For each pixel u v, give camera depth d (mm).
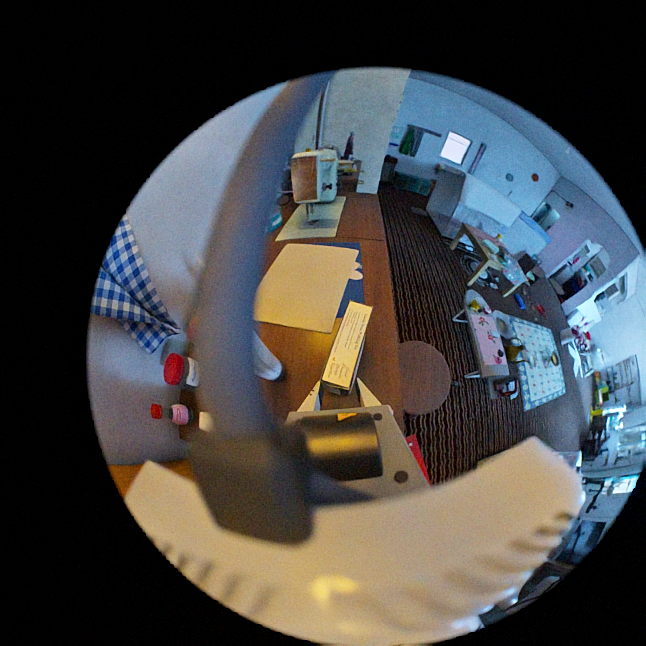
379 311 312
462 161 1656
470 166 1703
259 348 160
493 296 1574
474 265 1660
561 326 2008
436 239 1740
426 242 1660
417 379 617
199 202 110
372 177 1011
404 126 999
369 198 502
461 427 1035
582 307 1793
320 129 356
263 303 275
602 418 1221
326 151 207
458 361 1195
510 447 1038
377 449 63
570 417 1332
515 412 1152
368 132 500
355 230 393
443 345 1214
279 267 308
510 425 1103
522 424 1128
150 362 108
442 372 642
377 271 347
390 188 2338
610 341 1548
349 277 326
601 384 1983
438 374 637
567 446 1160
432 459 937
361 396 164
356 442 64
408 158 1864
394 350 292
